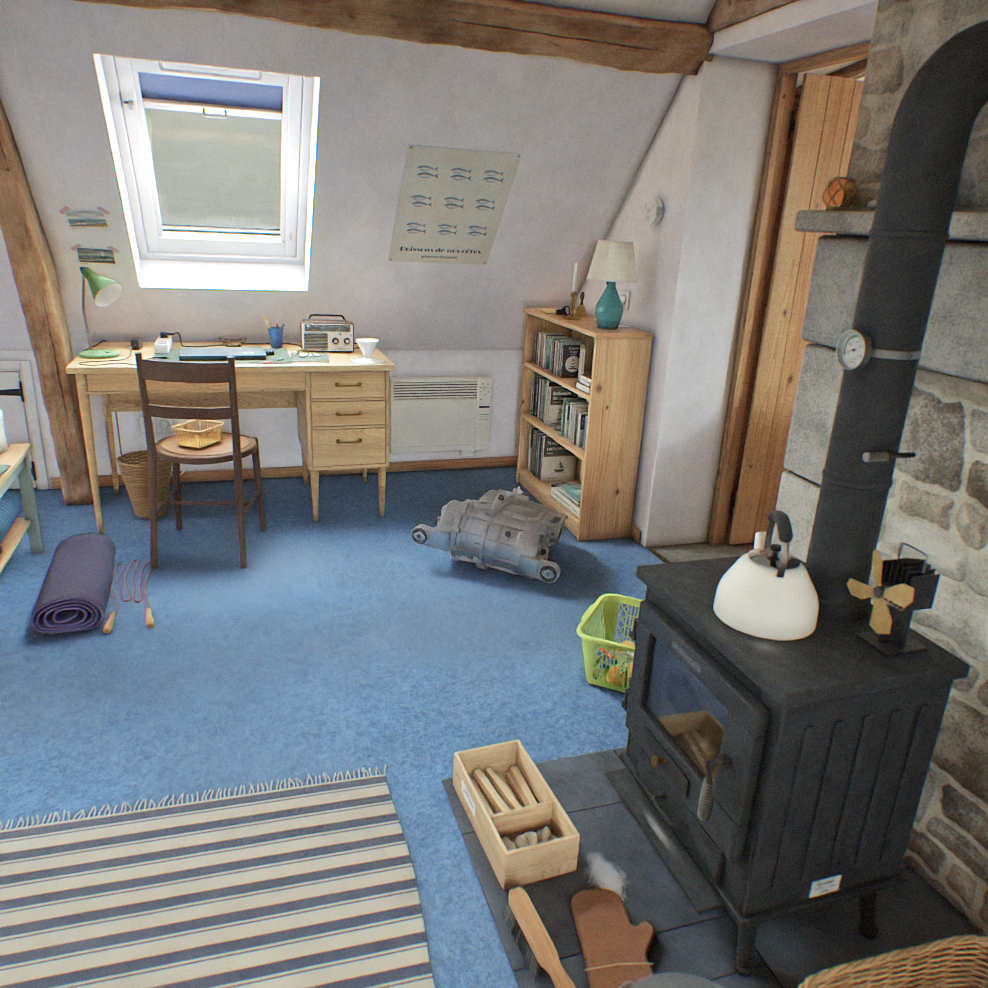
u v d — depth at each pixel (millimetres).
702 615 1575
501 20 2670
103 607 2697
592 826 1917
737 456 3582
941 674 1426
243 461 4201
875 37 1808
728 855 1491
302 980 1494
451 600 3018
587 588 3177
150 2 2394
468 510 3214
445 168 3256
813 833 1482
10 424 3792
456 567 3304
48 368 3371
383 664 2566
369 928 1610
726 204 3177
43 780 1979
